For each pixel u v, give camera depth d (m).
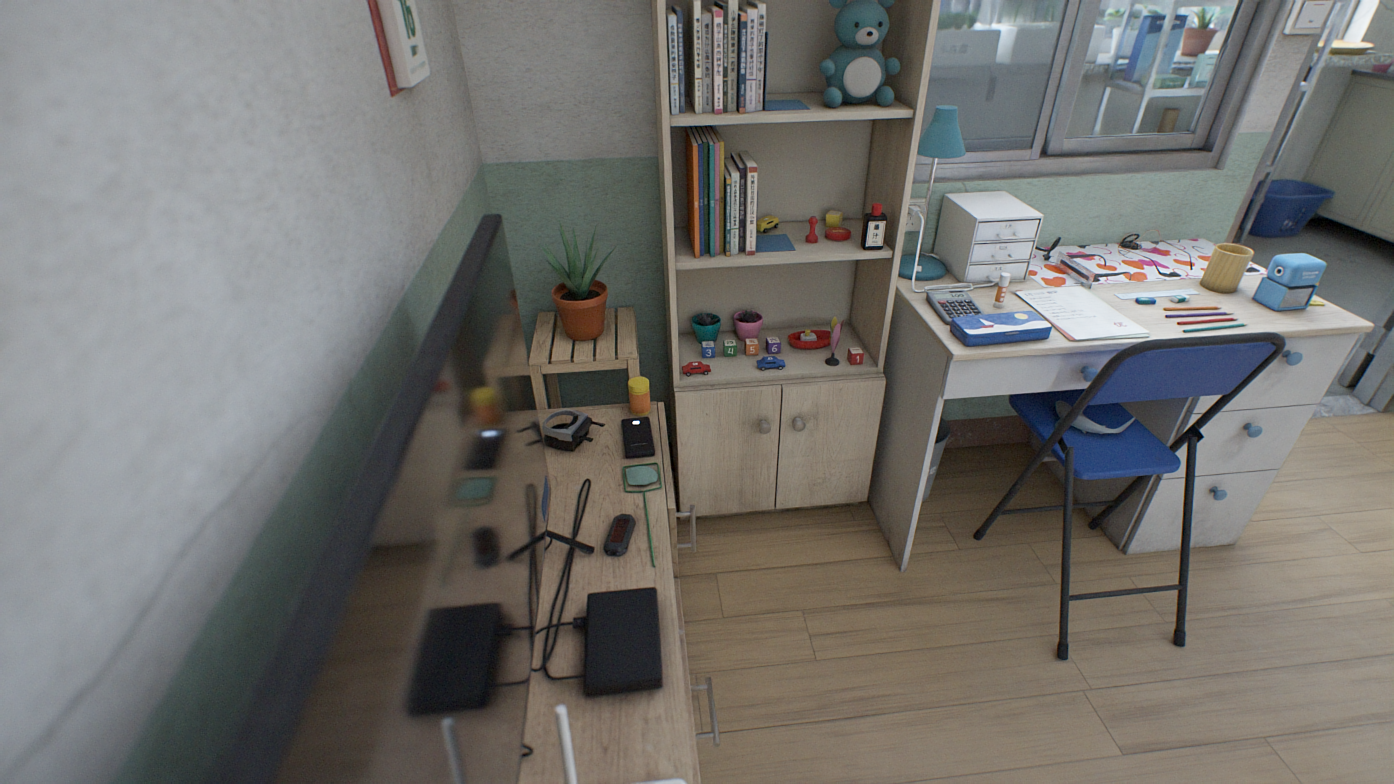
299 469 0.687
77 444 0.422
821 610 1.774
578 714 1.012
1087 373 1.507
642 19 1.524
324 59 0.813
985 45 1.660
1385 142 3.595
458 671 0.649
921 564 1.901
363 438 0.846
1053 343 1.486
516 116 1.604
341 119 0.849
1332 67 3.705
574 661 1.087
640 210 1.761
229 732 0.548
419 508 0.574
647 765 0.948
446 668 0.614
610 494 1.418
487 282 0.897
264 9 0.683
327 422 0.754
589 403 2.071
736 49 1.393
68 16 0.439
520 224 1.746
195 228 0.551
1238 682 1.588
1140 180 1.873
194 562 0.521
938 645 1.681
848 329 1.978
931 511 2.078
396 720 0.493
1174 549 1.930
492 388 0.881
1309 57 1.740
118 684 0.440
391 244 0.993
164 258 0.512
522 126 1.618
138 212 0.489
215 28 0.598
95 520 0.431
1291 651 1.656
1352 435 2.371
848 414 1.828
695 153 1.475
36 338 0.399
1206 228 1.980
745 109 1.437
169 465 0.501
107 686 0.432
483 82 1.557
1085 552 1.931
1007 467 2.247
